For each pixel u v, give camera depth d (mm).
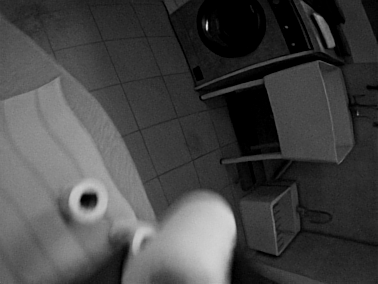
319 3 575
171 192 1433
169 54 1158
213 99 1451
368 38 630
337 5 533
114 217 332
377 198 1269
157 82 1177
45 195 267
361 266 1365
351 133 1109
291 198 1773
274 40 773
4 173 229
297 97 902
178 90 1272
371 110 959
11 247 253
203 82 1268
